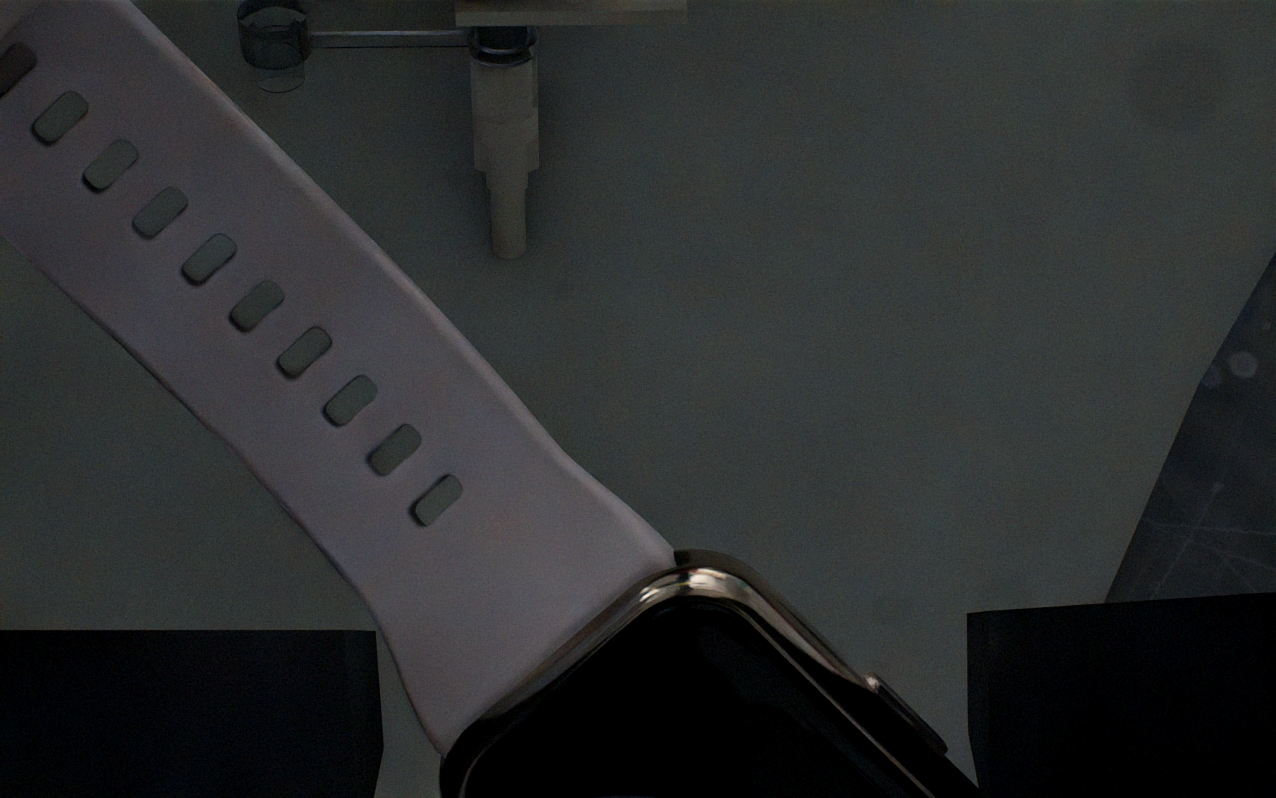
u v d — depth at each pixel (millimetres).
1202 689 132
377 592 184
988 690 178
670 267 315
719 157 308
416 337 183
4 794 123
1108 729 149
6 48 175
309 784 170
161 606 336
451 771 178
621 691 176
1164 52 305
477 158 299
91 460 324
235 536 331
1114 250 318
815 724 178
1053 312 322
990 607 345
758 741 178
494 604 181
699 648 175
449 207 309
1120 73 306
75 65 176
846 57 302
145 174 179
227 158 179
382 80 300
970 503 336
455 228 311
